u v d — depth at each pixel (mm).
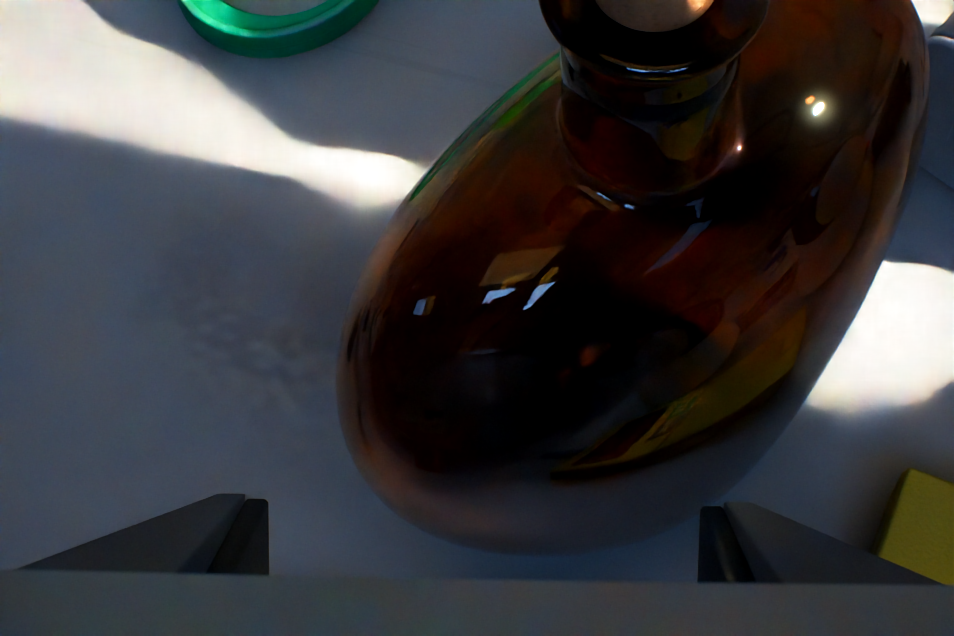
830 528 416
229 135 470
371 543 423
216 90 476
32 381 446
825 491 420
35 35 487
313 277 452
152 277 455
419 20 480
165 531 130
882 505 417
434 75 473
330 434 434
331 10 469
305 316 447
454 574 418
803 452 424
